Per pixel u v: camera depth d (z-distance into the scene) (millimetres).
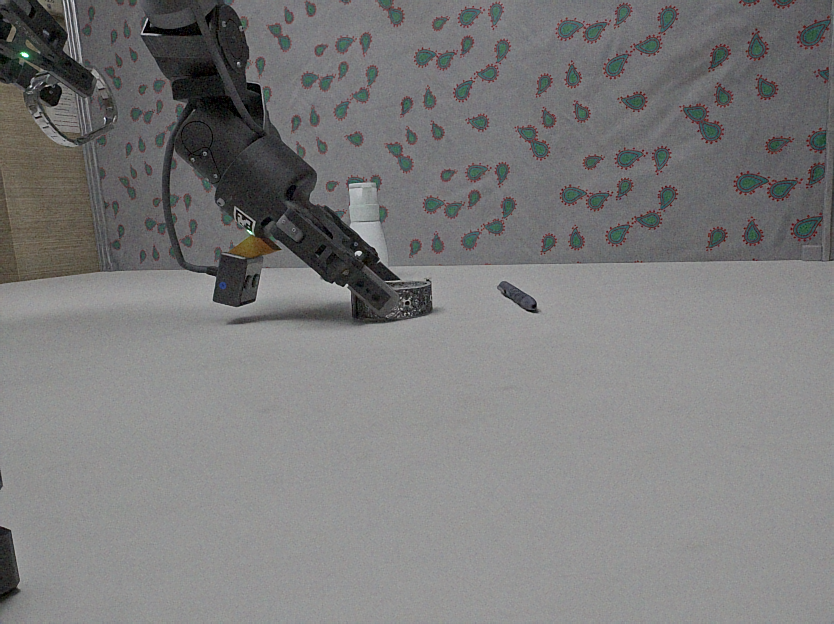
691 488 179
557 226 872
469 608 131
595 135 827
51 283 1096
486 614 129
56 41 504
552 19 828
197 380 340
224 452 230
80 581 150
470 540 158
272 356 389
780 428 220
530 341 386
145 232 1277
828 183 699
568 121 841
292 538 165
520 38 852
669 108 780
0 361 427
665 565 142
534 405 262
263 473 208
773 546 147
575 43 820
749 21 725
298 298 670
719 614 124
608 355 339
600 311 477
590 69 816
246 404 289
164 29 473
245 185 484
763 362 306
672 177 792
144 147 1236
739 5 727
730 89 745
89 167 1296
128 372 369
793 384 269
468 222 934
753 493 174
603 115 818
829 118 688
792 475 183
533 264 894
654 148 796
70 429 268
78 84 545
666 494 176
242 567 152
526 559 148
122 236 1313
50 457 236
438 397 282
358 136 1000
